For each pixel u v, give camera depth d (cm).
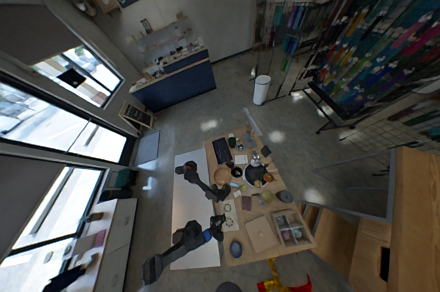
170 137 247.2
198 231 81.4
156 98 283.2
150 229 152.5
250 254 64.6
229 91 283.7
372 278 41.4
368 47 102.4
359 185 118.6
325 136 159.1
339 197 118.1
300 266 98.8
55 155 127.0
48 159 123.0
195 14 278.0
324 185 128.1
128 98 282.8
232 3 275.4
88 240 116.1
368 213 104.9
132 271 130.0
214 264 69.3
